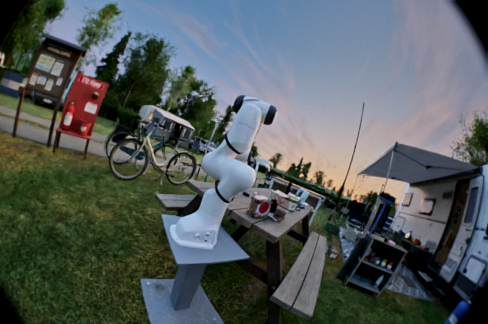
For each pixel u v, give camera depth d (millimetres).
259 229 716
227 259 563
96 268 580
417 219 2439
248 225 749
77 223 785
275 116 689
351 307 888
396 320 485
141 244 1084
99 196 1326
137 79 12110
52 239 456
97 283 490
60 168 1180
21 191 390
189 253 509
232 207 865
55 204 719
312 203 3404
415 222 2492
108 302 427
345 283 1307
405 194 3778
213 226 612
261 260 1603
